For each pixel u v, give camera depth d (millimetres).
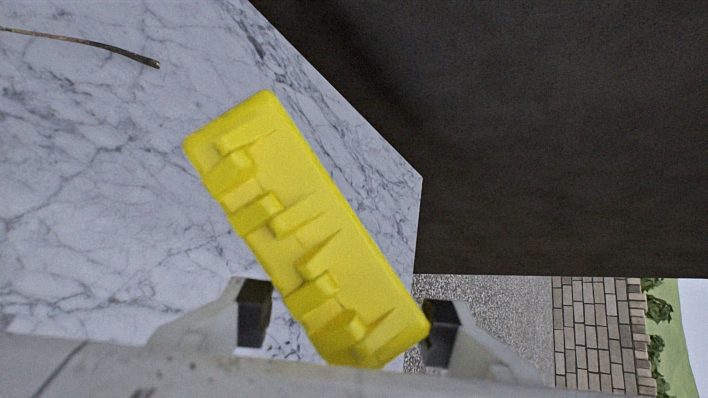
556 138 917
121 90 388
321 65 813
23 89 324
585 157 970
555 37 656
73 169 348
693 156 896
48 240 328
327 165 647
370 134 768
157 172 410
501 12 628
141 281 386
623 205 1173
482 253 1850
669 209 1150
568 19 620
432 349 127
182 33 450
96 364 81
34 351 82
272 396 79
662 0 567
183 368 82
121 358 83
